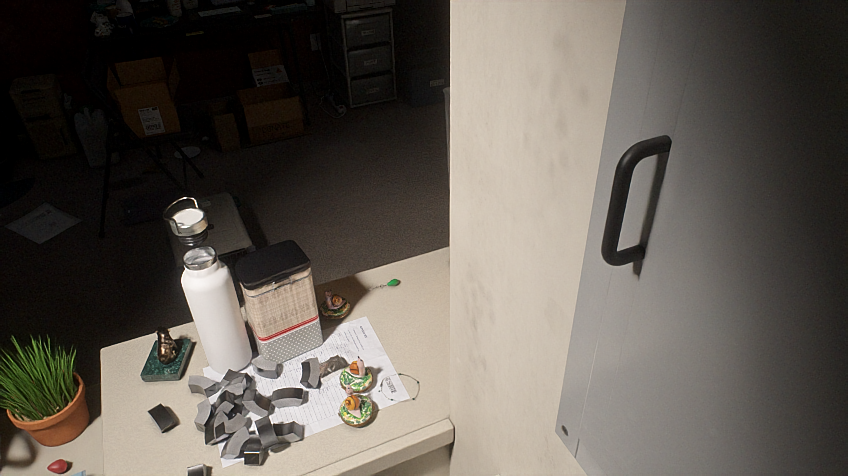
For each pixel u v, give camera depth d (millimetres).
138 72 2921
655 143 348
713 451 386
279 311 988
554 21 439
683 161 345
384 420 948
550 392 603
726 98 307
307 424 945
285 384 1010
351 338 1092
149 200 3191
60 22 3481
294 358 1056
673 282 380
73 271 2739
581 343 515
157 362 1028
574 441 574
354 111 4056
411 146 3638
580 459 572
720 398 368
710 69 312
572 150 461
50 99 3419
